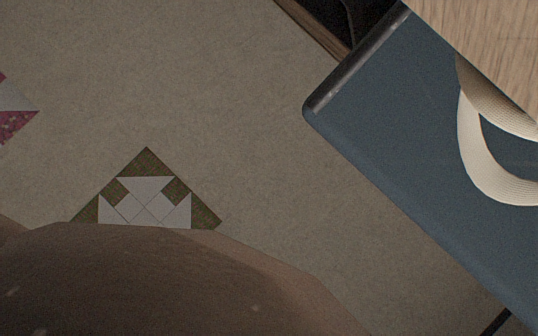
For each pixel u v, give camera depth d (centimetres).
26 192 321.4
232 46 326.5
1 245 6.4
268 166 318.7
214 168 319.5
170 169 320.2
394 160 139.2
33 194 321.2
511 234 135.6
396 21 141.8
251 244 314.4
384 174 139.2
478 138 122.6
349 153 140.7
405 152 139.2
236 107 322.7
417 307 308.1
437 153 138.6
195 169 319.8
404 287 309.4
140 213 317.8
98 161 322.0
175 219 316.8
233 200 317.3
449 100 139.4
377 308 308.7
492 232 136.0
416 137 139.3
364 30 307.6
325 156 318.2
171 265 6.0
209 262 6.1
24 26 331.6
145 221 317.2
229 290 5.9
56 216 319.5
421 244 311.5
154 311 5.6
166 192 318.4
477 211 136.6
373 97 141.0
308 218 314.9
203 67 325.8
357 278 310.7
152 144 322.0
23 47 330.3
